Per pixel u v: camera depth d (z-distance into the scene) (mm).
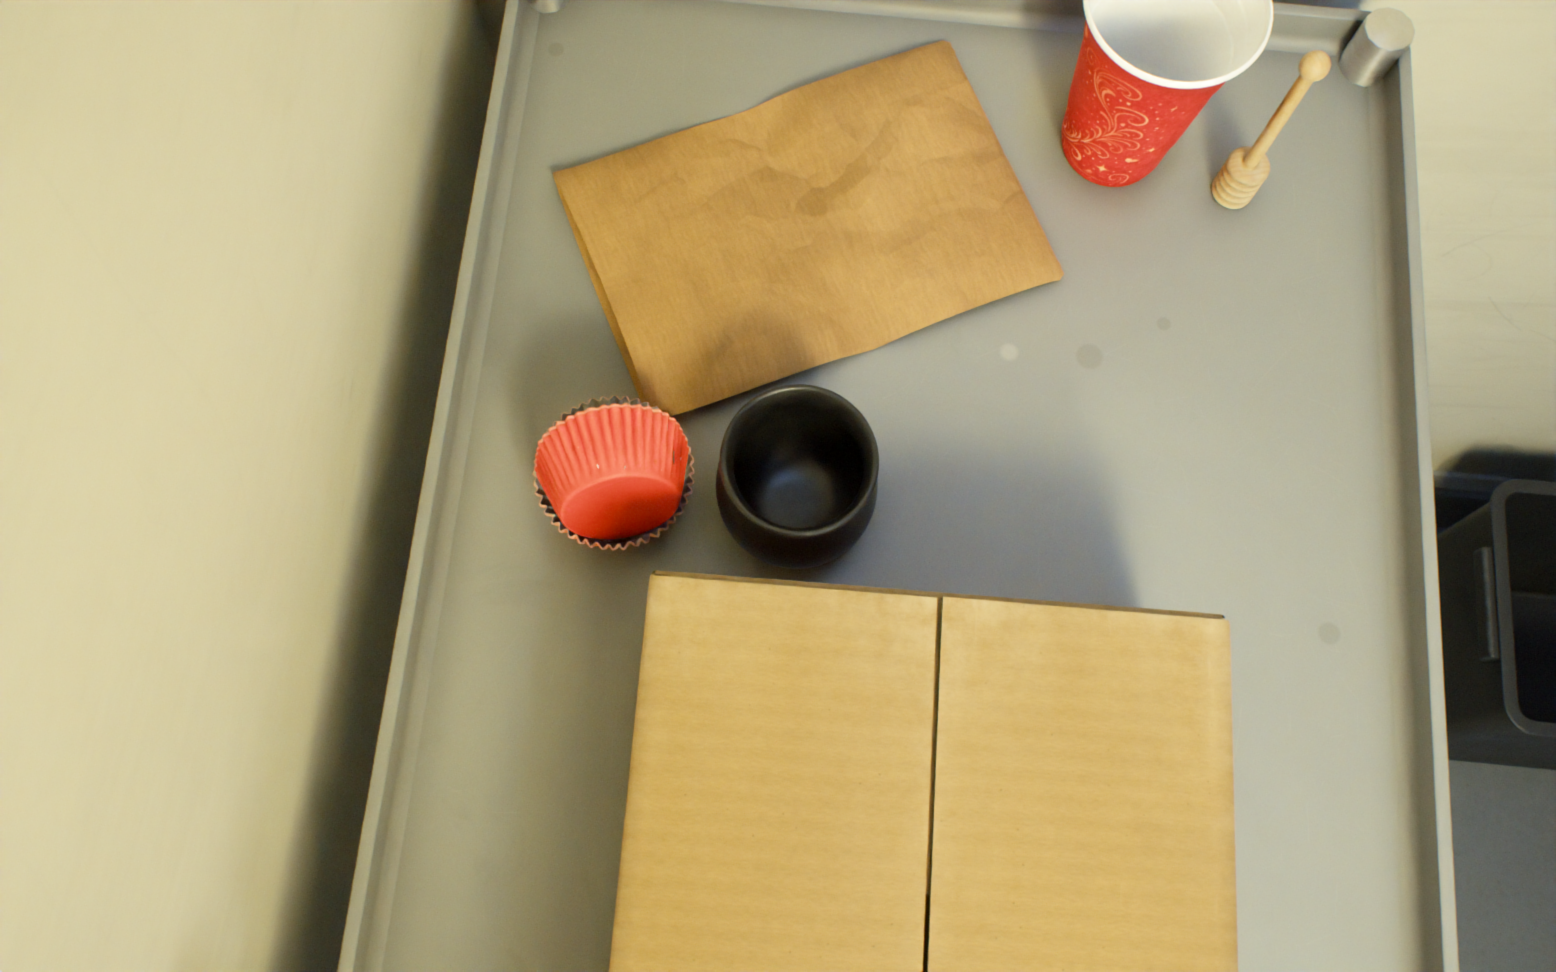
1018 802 477
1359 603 602
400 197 673
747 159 658
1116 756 482
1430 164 850
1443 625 1282
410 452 732
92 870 423
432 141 720
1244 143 668
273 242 520
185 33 433
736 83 674
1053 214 655
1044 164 663
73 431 388
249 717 539
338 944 684
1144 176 660
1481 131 812
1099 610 497
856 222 645
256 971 573
